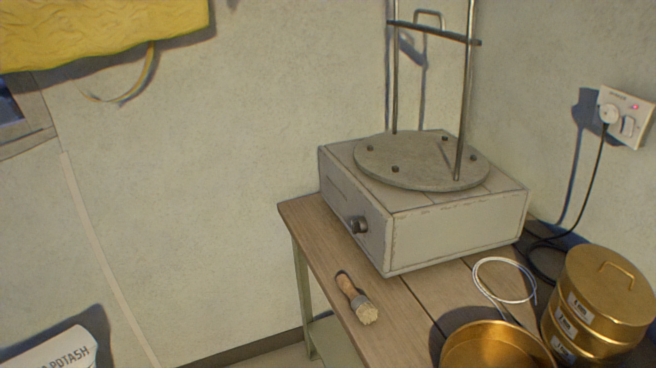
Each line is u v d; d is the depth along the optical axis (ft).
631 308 1.820
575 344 2.077
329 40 2.546
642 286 1.933
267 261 4.024
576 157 2.509
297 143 3.204
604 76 1.879
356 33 2.553
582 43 1.905
